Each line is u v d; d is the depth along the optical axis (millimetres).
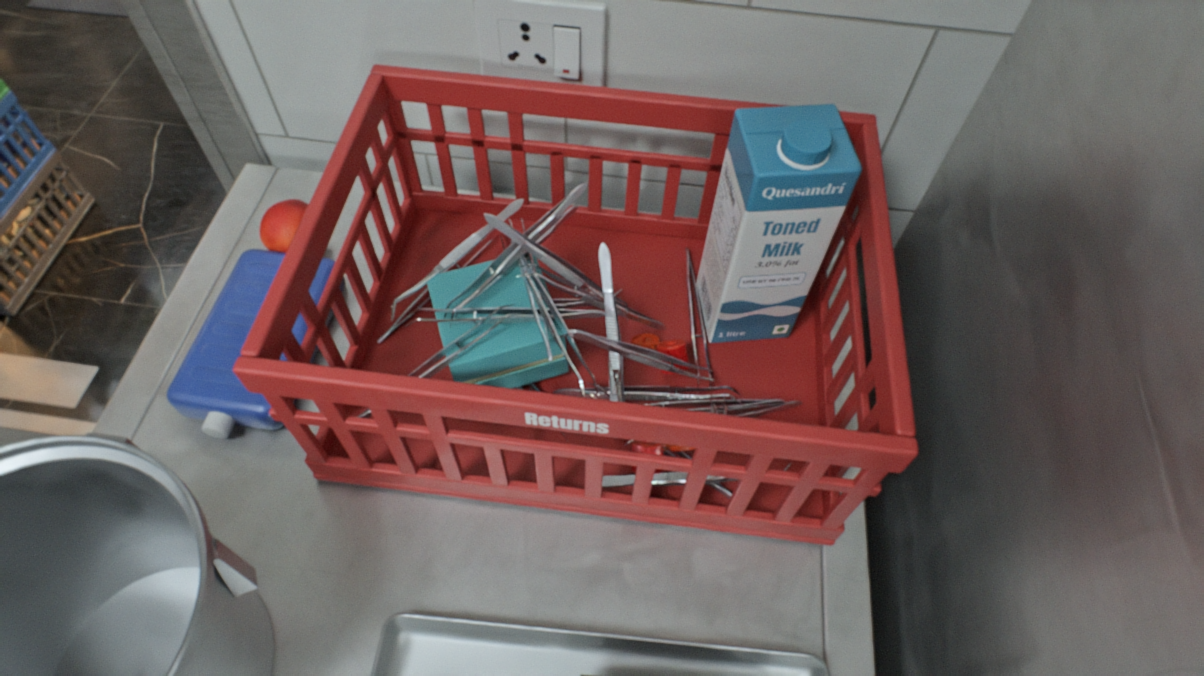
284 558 542
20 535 441
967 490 539
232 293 630
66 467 420
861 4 575
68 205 1970
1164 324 358
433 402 434
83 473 427
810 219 512
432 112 615
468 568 541
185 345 640
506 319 561
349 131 546
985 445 521
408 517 561
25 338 1812
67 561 476
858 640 520
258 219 721
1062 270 453
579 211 691
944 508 573
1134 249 388
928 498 605
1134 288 384
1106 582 376
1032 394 468
